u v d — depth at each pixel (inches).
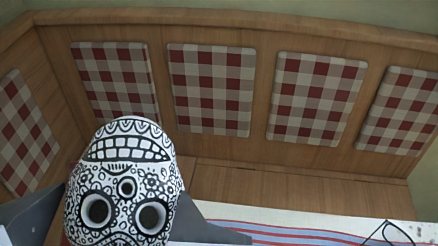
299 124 32.29
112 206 6.34
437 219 46.77
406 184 37.12
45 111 31.64
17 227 5.21
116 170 6.47
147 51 28.24
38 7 27.66
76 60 29.49
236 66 27.91
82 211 6.35
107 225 6.25
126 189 8.81
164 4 26.42
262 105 32.13
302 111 30.87
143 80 30.59
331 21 24.63
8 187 26.35
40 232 6.06
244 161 39.61
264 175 38.20
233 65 27.87
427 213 45.80
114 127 6.57
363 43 24.87
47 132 31.28
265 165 39.26
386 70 26.07
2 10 25.06
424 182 40.05
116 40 28.17
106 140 6.56
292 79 28.09
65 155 36.67
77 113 36.87
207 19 24.91
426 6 22.69
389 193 36.22
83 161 6.74
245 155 38.68
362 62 25.77
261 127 34.60
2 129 24.58
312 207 35.07
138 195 6.51
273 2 24.99
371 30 23.84
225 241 5.14
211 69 28.55
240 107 31.68
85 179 6.32
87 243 6.32
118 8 26.50
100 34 27.80
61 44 29.10
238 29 25.86
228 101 31.29
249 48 26.84
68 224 6.50
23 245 5.41
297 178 37.88
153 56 29.17
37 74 29.40
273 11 25.64
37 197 6.10
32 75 28.65
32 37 27.69
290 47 26.46
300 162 38.23
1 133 24.52
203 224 5.62
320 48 26.03
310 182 37.46
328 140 33.43
